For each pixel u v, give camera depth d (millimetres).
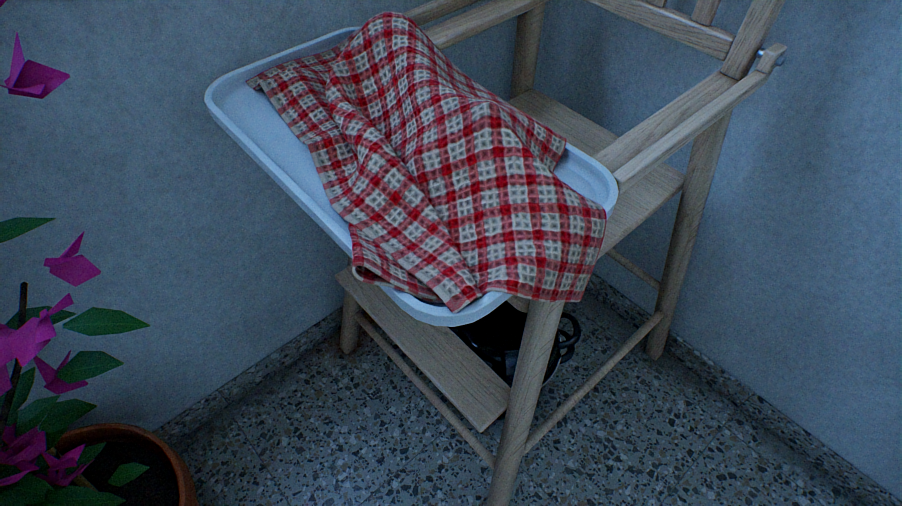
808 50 693
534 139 491
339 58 541
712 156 719
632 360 1224
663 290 1011
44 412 516
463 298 391
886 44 628
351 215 463
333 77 533
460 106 463
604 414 1140
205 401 1082
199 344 976
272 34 708
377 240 442
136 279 795
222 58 681
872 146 695
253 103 589
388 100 536
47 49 549
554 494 1034
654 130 573
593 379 967
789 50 710
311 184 503
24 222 400
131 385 920
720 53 637
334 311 1219
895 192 703
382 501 1025
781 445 1098
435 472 1060
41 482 547
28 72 306
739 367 1089
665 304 1037
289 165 521
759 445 1098
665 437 1108
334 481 1048
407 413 1139
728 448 1093
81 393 855
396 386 1180
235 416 1134
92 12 556
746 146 827
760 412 1104
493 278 413
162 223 767
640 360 1224
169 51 632
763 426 1119
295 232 971
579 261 447
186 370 994
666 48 842
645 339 1260
